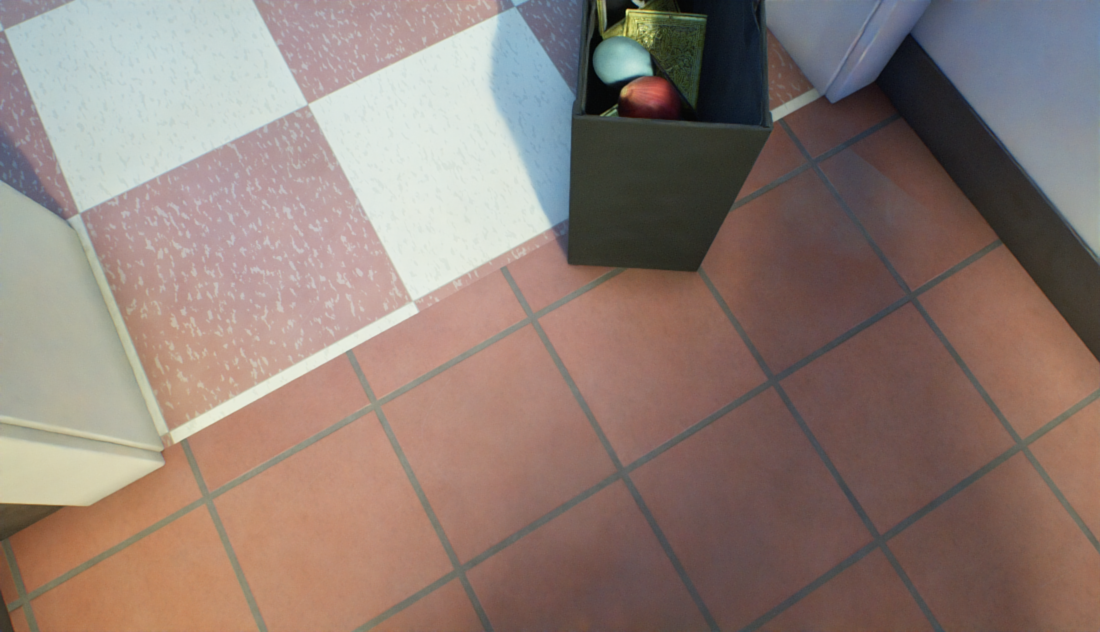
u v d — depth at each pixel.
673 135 0.582
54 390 0.662
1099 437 0.837
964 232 0.910
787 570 0.787
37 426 0.615
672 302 0.876
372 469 0.811
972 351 0.864
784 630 0.769
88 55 0.964
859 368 0.856
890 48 0.890
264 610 0.765
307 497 0.800
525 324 0.864
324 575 0.777
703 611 0.773
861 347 0.863
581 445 0.823
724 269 0.890
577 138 0.593
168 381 0.836
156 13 0.986
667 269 0.878
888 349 0.863
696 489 0.811
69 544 0.781
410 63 0.969
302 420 0.826
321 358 0.847
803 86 0.969
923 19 0.851
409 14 0.992
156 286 0.870
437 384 0.841
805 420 0.836
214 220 0.897
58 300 0.756
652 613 0.772
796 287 0.884
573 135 0.589
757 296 0.880
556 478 0.812
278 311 0.863
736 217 0.911
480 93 0.957
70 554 0.778
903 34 0.871
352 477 0.808
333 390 0.836
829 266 0.893
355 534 0.790
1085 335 0.860
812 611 0.775
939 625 0.773
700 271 0.888
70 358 0.718
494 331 0.861
